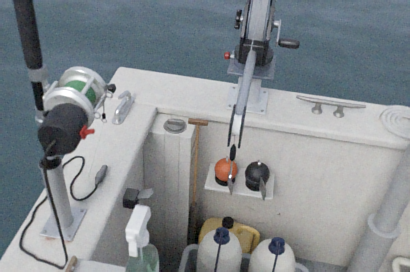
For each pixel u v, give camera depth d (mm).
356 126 1645
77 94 905
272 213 1982
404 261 1943
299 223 1991
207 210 2047
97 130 1555
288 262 1549
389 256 2021
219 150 1807
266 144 1744
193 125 1665
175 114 1694
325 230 1990
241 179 1791
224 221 1885
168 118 1688
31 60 901
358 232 1960
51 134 859
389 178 1741
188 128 1651
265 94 1753
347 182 1792
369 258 1688
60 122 850
